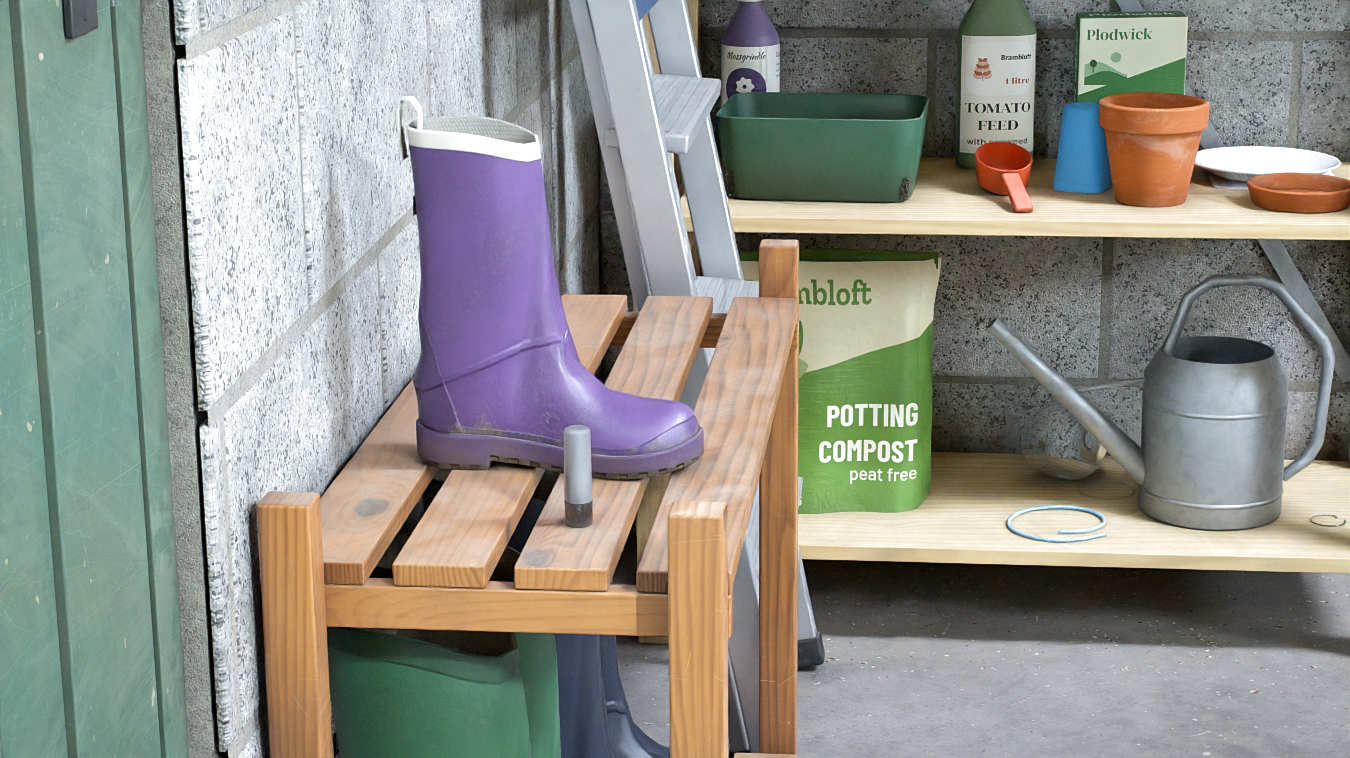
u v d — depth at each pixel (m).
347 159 1.898
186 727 1.610
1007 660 2.969
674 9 2.754
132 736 1.508
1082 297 3.260
